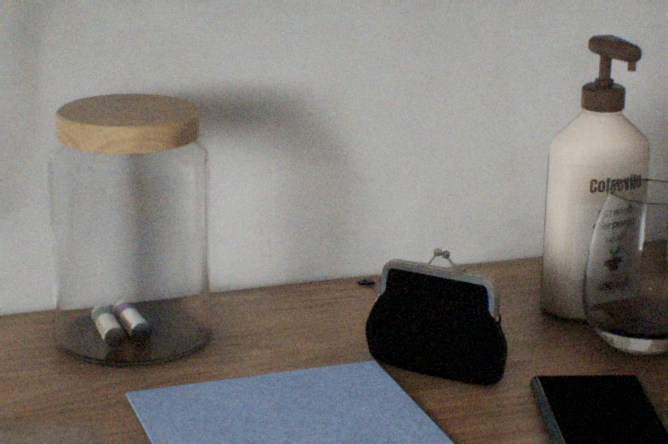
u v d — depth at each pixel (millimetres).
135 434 965
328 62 1198
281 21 1175
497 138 1268
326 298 1194
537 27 1250
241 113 1186
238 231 1215
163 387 1032
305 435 961
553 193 1138
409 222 1263
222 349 1095
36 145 1140
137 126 1019
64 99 1137
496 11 1234
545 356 1092
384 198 1249
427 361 1050
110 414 992
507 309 1177
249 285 1232
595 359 1088
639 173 1137
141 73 1150
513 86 1259
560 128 1285
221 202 1202
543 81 1267
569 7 1255
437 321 1037
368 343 1077
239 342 1108
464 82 1243
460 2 1221
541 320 1157
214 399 1009
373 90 1218
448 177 1263
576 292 1147
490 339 1029
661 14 1286
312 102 1203
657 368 1075
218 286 1223
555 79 1270
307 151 1214
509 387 1041
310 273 1247
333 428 971
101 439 957
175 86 1162
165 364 1069
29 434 963
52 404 1004
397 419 984
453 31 1226
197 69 1164
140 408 994
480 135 1262
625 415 976
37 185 1149
